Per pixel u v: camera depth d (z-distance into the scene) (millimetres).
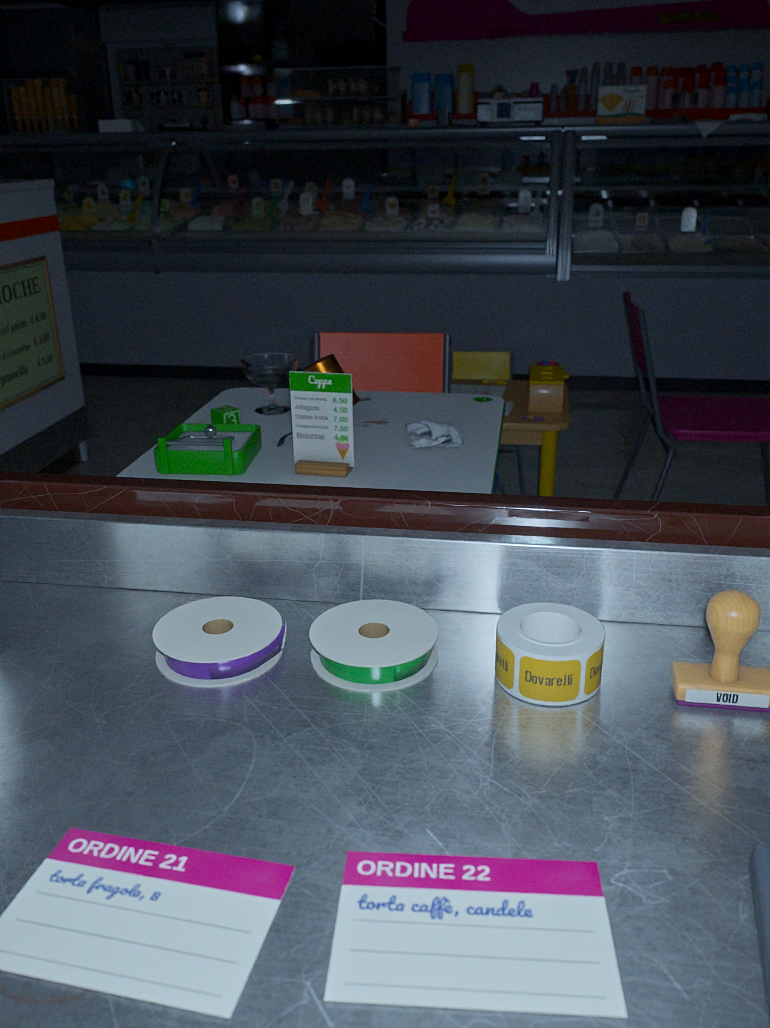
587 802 487
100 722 561
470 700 577
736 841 458
